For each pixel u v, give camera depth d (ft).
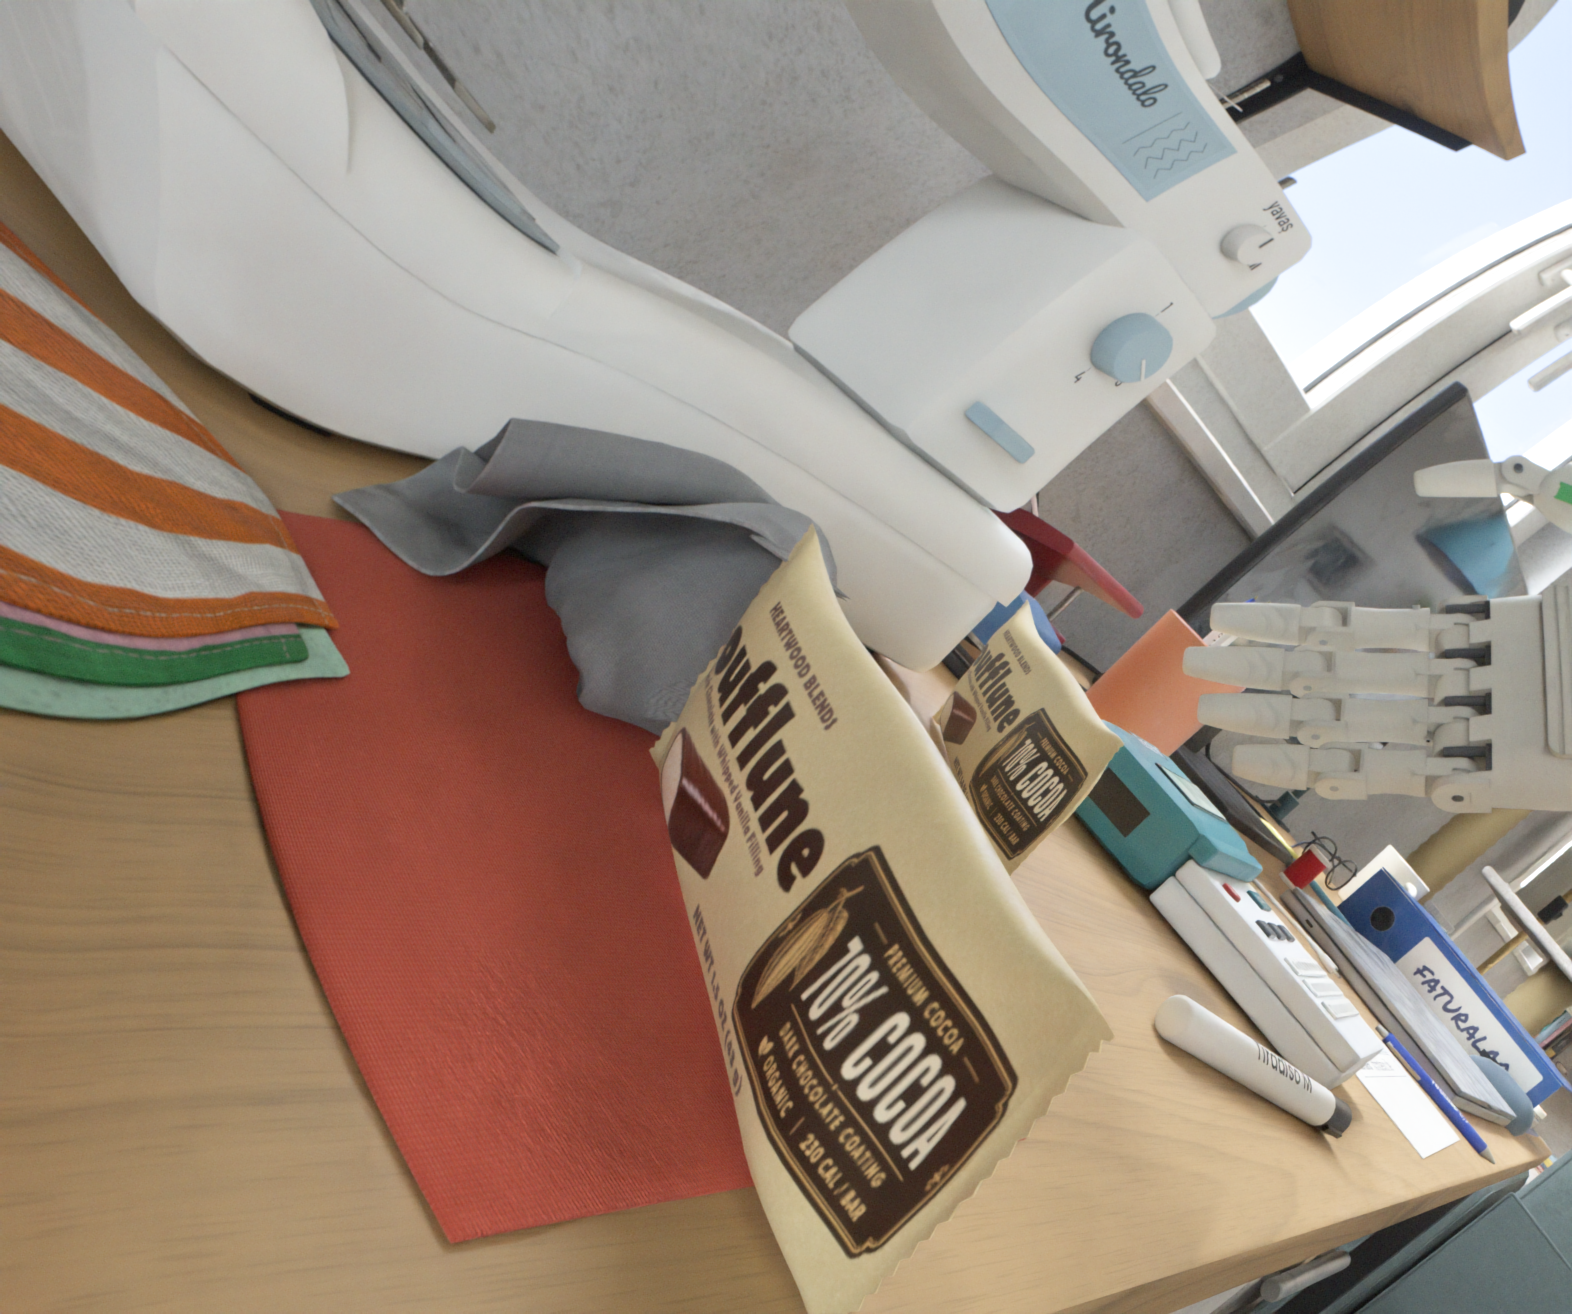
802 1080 0.572
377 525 0.659
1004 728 1.330
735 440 1.049
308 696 0.515
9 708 0.311
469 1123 0.467
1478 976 4.747
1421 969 4.528
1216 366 3.253
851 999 0.563
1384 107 1.782
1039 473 1.490
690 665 0.791
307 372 0.582
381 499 0.686
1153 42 0.805
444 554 0.732
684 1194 0.558
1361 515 3.074
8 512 0.357
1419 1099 2.857
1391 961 4.268
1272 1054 1.563
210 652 0.427
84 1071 0.292
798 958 0.587
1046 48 0.761
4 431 0.386
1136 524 3.498
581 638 0.745
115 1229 0.286
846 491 1.222
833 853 0.594
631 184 1.360
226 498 0.483
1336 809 6.650
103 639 0.359
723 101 1.317
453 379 0.697
